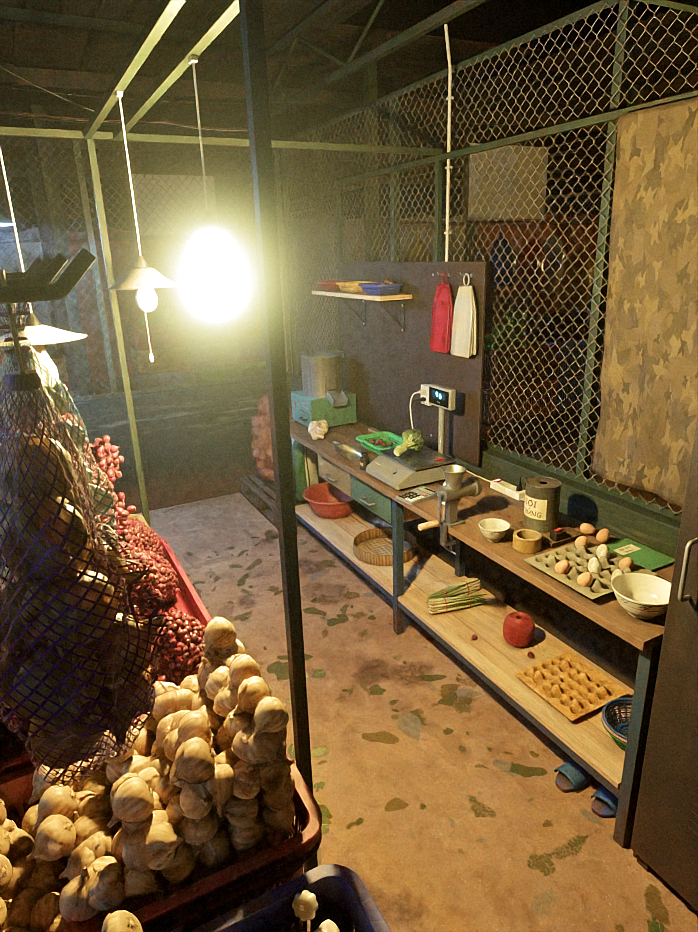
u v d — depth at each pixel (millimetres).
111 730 560
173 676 1410
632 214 1995
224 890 994
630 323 2073
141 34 1253
